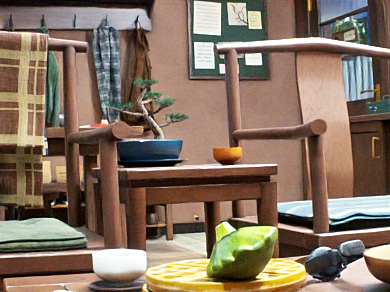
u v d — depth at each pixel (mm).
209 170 1480
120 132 1292
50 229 1390
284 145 5326
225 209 5155
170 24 5057
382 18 4224
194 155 5089
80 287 858
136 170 1429
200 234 4959
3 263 1219
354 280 846
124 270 822
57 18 4763
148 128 4923
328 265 813
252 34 5255
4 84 1707
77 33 4831
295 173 5350
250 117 5241
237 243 682
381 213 1509
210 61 5135
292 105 5358
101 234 1766
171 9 5062
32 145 1714
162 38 5034
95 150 2758
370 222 1505
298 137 1536
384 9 4208
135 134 2743
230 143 1896
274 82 5314
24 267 1231
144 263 844
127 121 4867
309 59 2001
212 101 5146
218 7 5170
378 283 817
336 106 2009
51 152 2701
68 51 1758
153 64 5007
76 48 1767
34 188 1762
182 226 5031
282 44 1956
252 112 5247
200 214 5091
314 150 1461
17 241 1260
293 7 5389
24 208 3022
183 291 692
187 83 5086
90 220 3286
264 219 1523
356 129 3518
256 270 686
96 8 4855
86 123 4837
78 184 1746
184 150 5065
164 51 5036
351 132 3566
